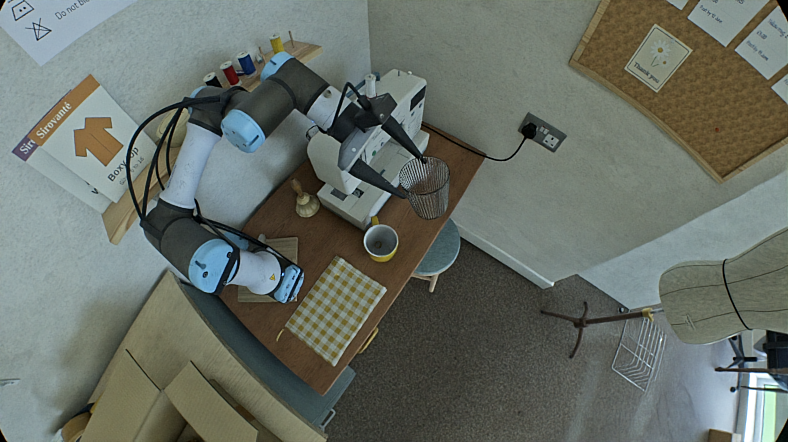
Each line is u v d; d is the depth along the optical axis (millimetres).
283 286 463
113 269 370
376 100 295
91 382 337
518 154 806
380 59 822
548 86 545
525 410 1064
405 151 769
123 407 223
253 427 245
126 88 258
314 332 608
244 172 658
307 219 754
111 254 356
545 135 666
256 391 412
